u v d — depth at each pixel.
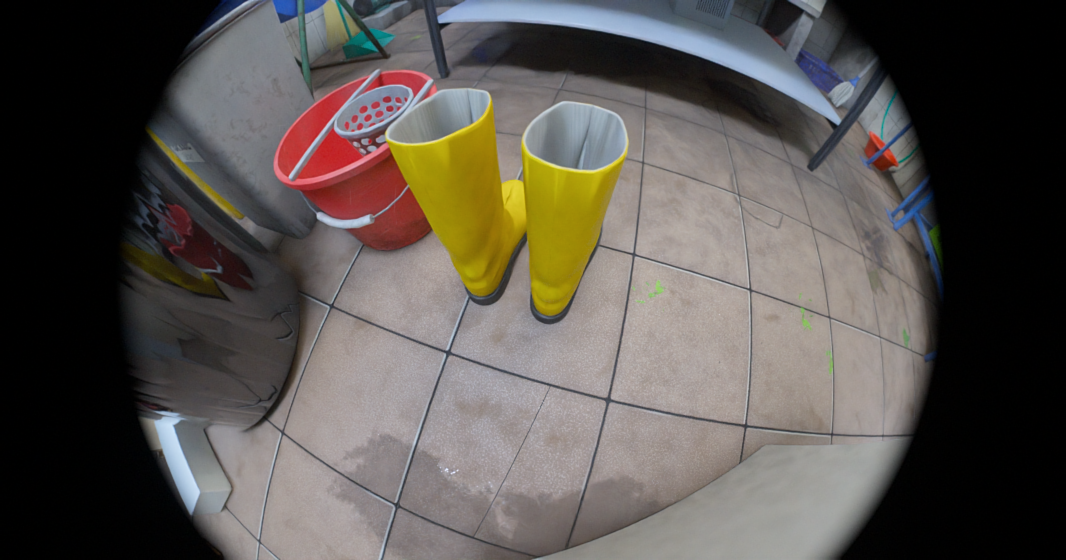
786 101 0.981
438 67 0.881
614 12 0.754
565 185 0.201
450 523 0.379
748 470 0.354
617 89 0.875
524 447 0.438
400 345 0.512
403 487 0.405
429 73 0.954
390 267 0.583
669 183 0.678
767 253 0.591
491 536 0.371
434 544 0.360
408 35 1.213
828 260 0.583
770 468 0.317
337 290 0.560
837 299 0.532
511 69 0.938
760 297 0.542
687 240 0.604
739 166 0.722
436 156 0.217
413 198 0.494
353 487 0.395
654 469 0.413
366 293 0.558
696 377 0.478
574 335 0.519
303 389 0.468
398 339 0.517
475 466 0.424
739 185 0.686
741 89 0.959
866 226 0.648
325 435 0.432
